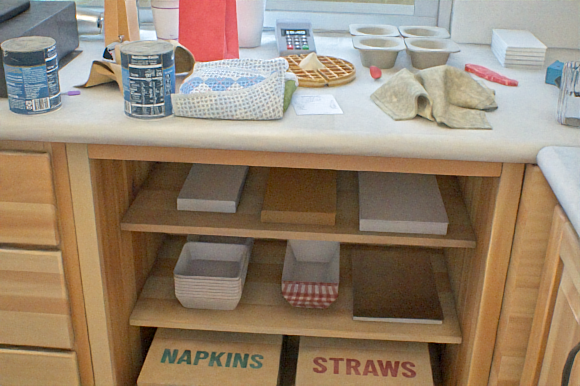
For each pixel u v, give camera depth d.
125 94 1.207
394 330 1.634
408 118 1.245
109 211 1.470
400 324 1.655
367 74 1.481
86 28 1.658
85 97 1.311
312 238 1.534
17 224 1.300
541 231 1.211
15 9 1.433
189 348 1.687
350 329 1.634
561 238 1.085
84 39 1.683
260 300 1.728
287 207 1.564
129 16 1.556
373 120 1.239
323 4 2.100
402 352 1.693
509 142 1.173
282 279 1.659
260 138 1.186
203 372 1.612
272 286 1.783
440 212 1.561
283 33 1.621
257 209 1.617
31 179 1.261
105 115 1.229
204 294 1.656
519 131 1.211
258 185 1.728
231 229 1.536
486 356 1.387
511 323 1.290
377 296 1.737
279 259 1.898
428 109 1.231
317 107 1.288
